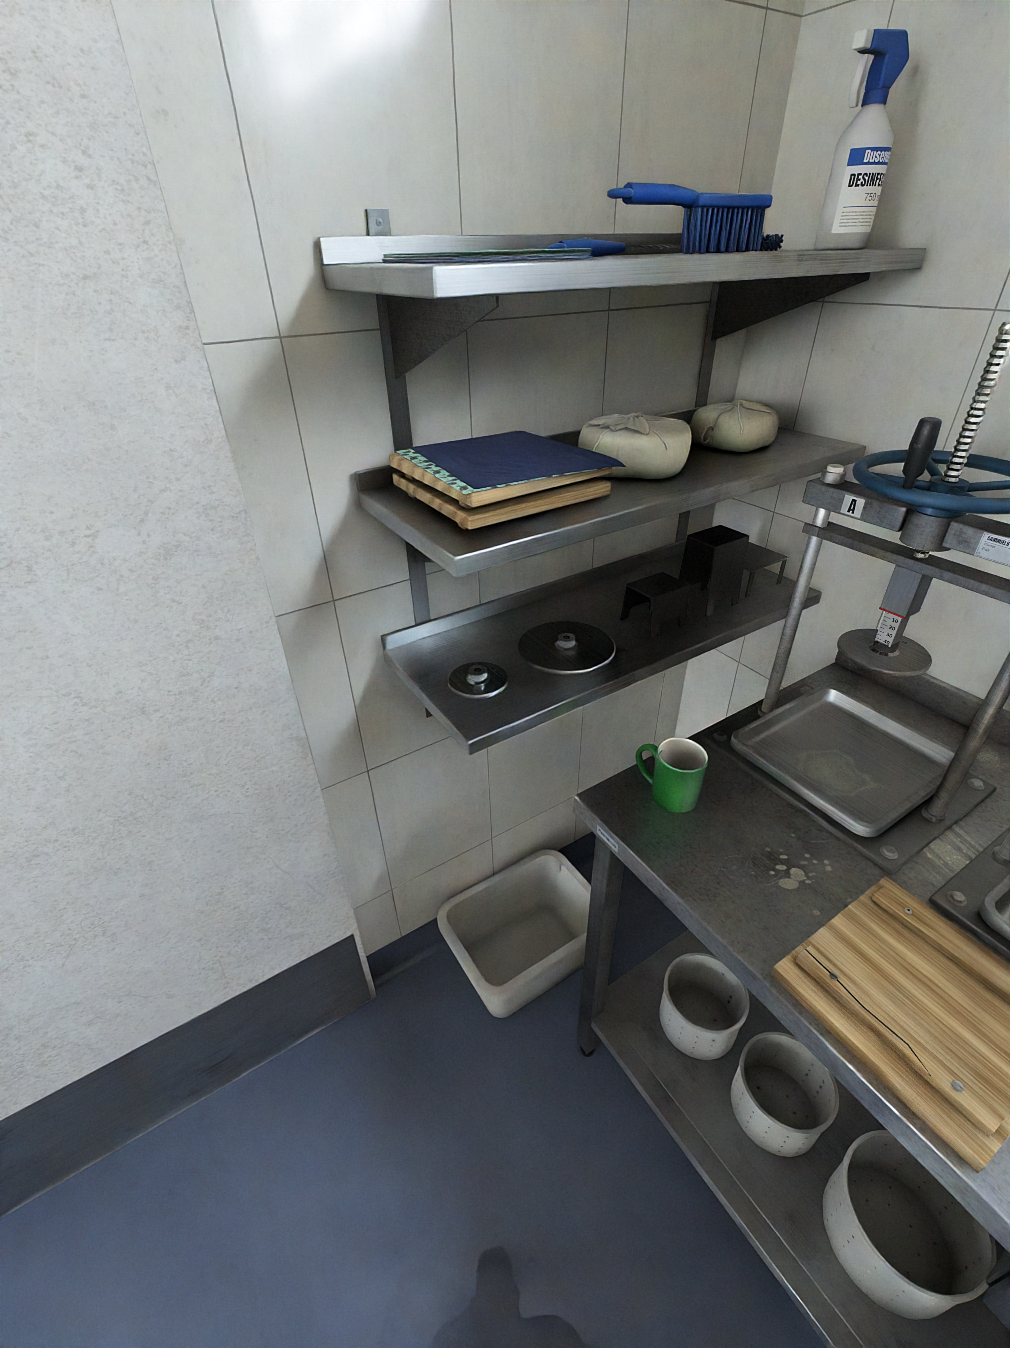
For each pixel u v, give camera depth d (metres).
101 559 0.795
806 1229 1.068
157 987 1.186
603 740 1.709
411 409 0.977
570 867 1.704
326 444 0.932
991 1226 0.587
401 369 0.908
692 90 0.980
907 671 0.887
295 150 0.749
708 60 0.971
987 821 0.961
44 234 0.630
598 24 0.863
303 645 1.070
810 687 1.240
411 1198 1.272
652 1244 1.206
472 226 0.898
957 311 0.974
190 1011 1.264
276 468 0.909
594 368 1.125
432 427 1.010
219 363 0.809
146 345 0.717
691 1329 1.110
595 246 0.900
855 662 0.915
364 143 0.783
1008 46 0.834
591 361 1.114
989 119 0.873
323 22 0.708
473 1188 1.284
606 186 0.978
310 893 1.291
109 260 0.666
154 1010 1.209
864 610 1.262
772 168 1.129
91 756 0.908
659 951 1.495
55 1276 1.186
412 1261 1.193
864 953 0.768
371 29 0.734
